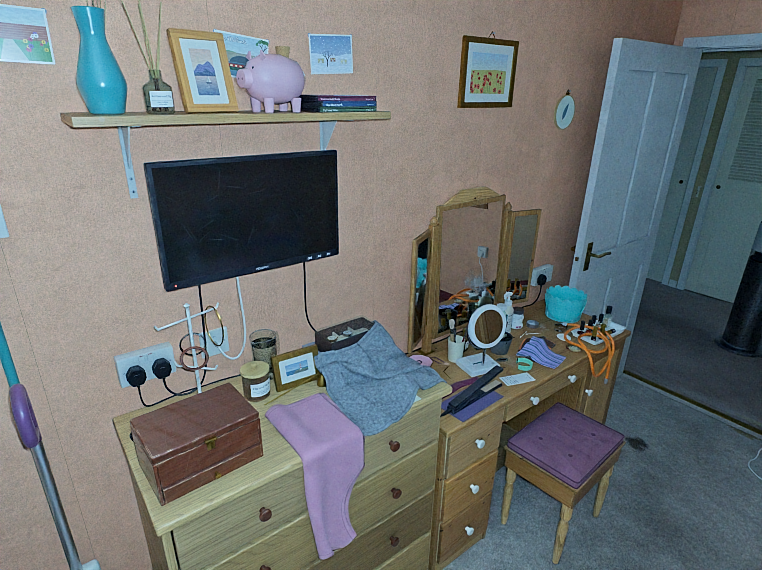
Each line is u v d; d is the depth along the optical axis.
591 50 2.169
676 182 4.532
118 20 1.077
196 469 1.081
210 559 1.129
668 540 2.054
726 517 2.171
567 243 2.573
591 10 2.080
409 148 1.704
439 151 1.797
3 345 1.086
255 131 1.347
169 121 1.033
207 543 1.109
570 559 1.964
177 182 1.156
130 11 1.086
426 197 1.831
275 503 1.202
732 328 3.563
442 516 1.750
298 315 1.638
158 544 1.161
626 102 2.225
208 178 1.198
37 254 1.123
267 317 1.565
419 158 1.748
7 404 1.184
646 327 3.925
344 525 1.328
